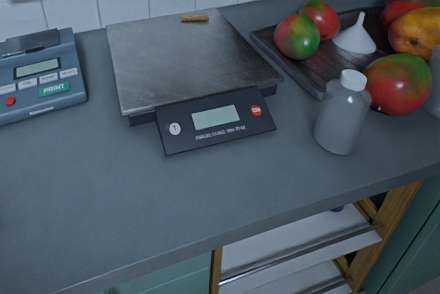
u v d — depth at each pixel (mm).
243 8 891
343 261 880
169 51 632
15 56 615
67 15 794
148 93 520
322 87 562
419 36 558
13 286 330
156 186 417
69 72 597
